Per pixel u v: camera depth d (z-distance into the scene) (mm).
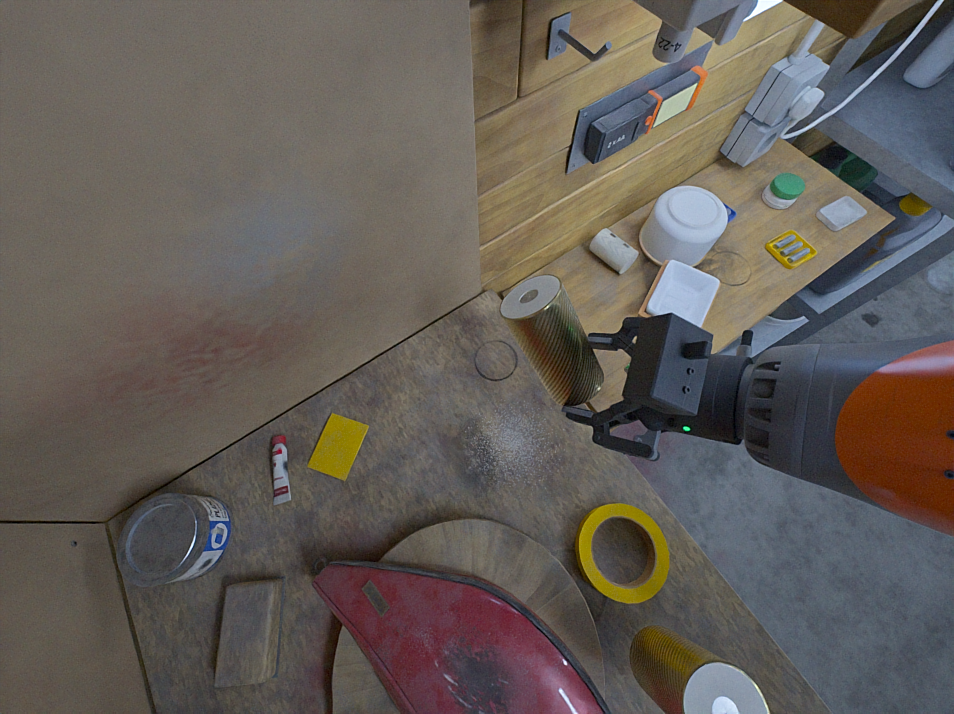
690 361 293
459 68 324
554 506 520
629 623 467
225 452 563
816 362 272
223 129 261
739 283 698
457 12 289
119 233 274
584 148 516
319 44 256
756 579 1210
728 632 460
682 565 488
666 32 254
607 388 632
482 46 331
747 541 1251
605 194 654
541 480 533
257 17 228
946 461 214
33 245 251
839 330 1520
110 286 298
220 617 484
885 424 233
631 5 386
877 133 745
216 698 453
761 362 299
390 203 392
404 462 549
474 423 567
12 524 427
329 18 248
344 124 305
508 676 395
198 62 229
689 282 667
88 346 325
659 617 468
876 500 251
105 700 413
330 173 330
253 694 453
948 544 1228
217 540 488
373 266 449
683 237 642
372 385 595
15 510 421
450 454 551
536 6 331
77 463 420
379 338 576
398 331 592
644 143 602
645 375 291
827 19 167
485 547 477
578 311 688
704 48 499
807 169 795
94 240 268
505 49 345
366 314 512
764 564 1225
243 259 346
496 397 580
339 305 468
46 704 367
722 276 705
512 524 513
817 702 432
